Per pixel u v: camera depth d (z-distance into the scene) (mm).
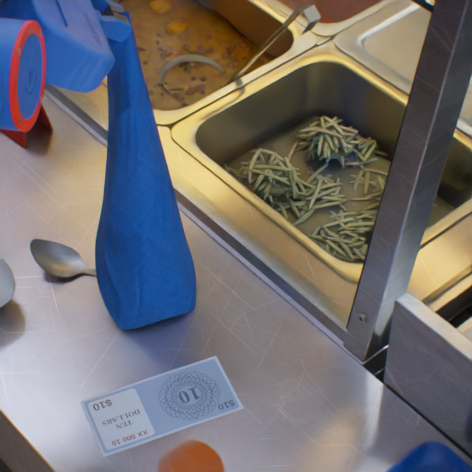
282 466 1129
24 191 1382
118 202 1161
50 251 1306
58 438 1152
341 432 1155
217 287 1281
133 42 1080
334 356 1217
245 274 1293
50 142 1438
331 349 1223
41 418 1168
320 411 1171
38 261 1288
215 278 1290
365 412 1170
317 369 1206
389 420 1164
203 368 1207
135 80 1091
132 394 1186
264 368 1207
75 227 1342
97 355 1220
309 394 1185
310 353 1220
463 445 1136
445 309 1270
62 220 1350
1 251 1318
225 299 1269
